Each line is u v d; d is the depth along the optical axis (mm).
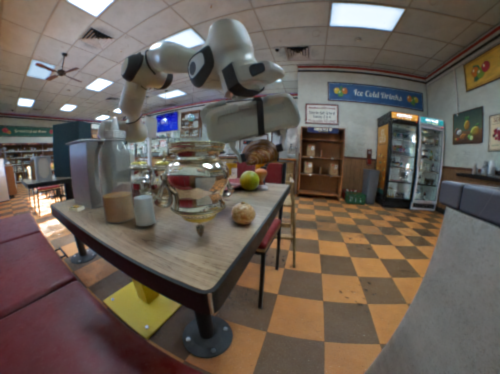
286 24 2289
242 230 279
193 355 549
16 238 448
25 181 625
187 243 224
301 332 704
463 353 68
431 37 1577
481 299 73
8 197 1887
